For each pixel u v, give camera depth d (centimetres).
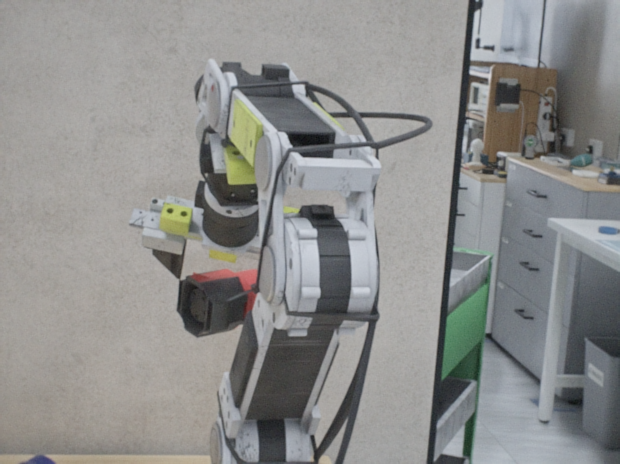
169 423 149.5
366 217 91.3
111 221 143.4
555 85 612.6
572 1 611.8
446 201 149.8
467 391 348.4
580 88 597.7
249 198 116.6
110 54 139.6
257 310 96.6
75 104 140.1
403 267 150.6
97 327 145.6
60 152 140.9
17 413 146.1
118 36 139.4
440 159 148.6
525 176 519.7
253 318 97.8
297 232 88.3
